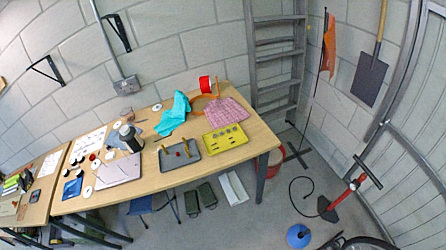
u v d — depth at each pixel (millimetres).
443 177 237
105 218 1167
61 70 621
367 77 611
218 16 771
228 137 671
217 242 972
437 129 288
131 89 830
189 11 710
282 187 1195
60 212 474
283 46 1006
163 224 1115
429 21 182
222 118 755
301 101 1392
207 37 832
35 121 686
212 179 1370
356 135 860
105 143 774
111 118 931
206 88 889
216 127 724
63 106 742
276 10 823
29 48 442
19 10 282
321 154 1313
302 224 941
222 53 920
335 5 642
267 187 1224
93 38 612
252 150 606
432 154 322
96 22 571
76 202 517
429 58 259
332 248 733
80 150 779
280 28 911
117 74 784
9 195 530
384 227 641
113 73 771
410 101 435
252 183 1277
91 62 681
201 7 714
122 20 621
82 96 767
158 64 840
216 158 607
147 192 541
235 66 1003
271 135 642
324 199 1015
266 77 1132
